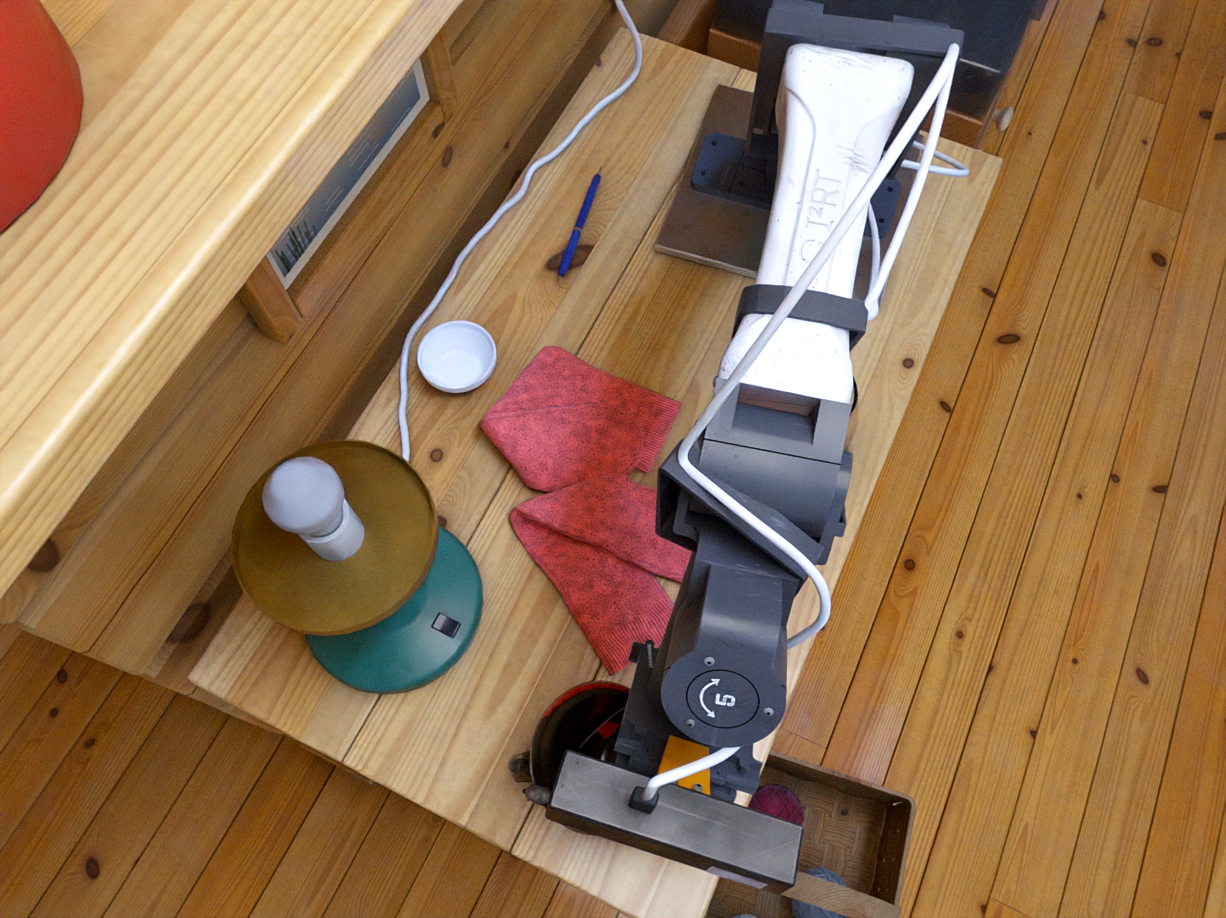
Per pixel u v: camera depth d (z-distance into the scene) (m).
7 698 1.441
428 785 0.698
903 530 1.555
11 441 0.218
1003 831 1.362
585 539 0.746
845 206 0.456
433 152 0.798
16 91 0.230
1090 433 1.628
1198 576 1.522
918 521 1.561
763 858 0.442
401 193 0.777
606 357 0.850
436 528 0.596
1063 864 1.344
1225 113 1.933
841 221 0.342
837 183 0.455
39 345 0.229
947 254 0.897
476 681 0.730
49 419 0.221
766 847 0.445
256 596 0.583
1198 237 1.802
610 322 0.865
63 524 0.564
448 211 0.870
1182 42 2.015
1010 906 1.322
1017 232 1.807
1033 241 1.798
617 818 0.444
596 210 0.918
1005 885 1.333
